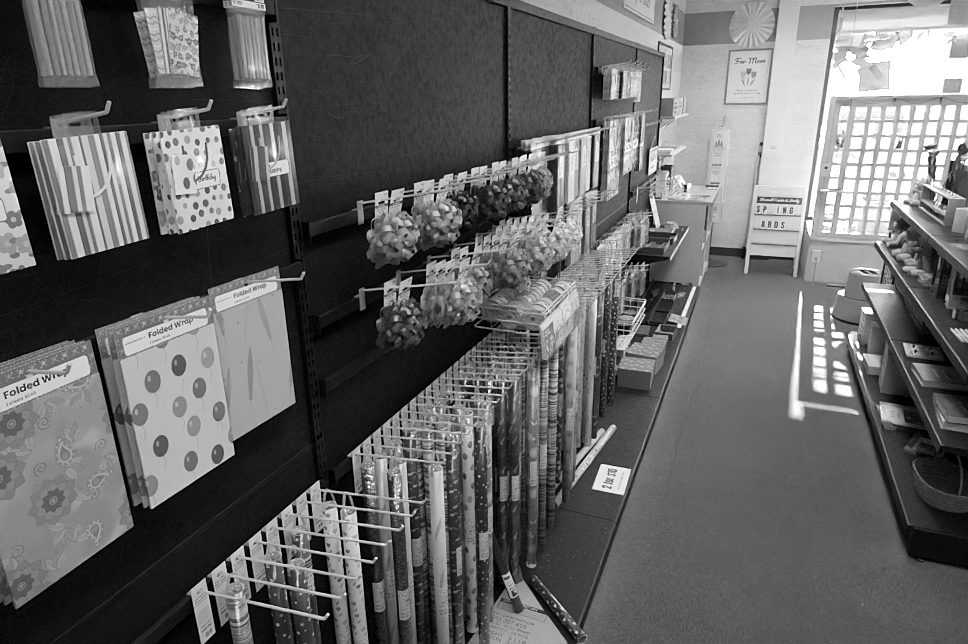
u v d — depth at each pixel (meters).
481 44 2.034
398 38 1.584
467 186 1.979
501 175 2.004
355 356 1.565
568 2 3.078
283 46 1.217
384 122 1.568
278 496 1.352
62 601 0.927
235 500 1.234
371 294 1.541
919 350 3.299
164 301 1.032
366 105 1.490
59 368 0.778
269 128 1.087
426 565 1.888
